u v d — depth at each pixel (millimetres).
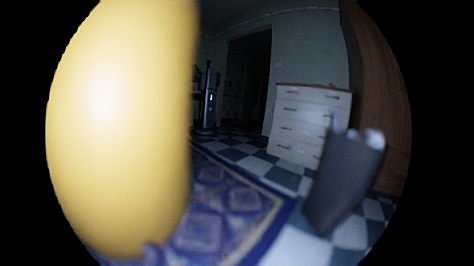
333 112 360
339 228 288
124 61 130
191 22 263
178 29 220
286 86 1030
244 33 1826
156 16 140
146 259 172
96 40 60
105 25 58
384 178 295
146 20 126
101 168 125
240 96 3310
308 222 384
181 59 283
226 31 2049
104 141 131
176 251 253
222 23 2094
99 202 111
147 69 182
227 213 481
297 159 1032
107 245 88
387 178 263
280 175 856
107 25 62
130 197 181
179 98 323
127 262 113
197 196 569
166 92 255
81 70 61
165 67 228
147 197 227
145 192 221
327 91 760
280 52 1392
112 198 140
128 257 130
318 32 910
